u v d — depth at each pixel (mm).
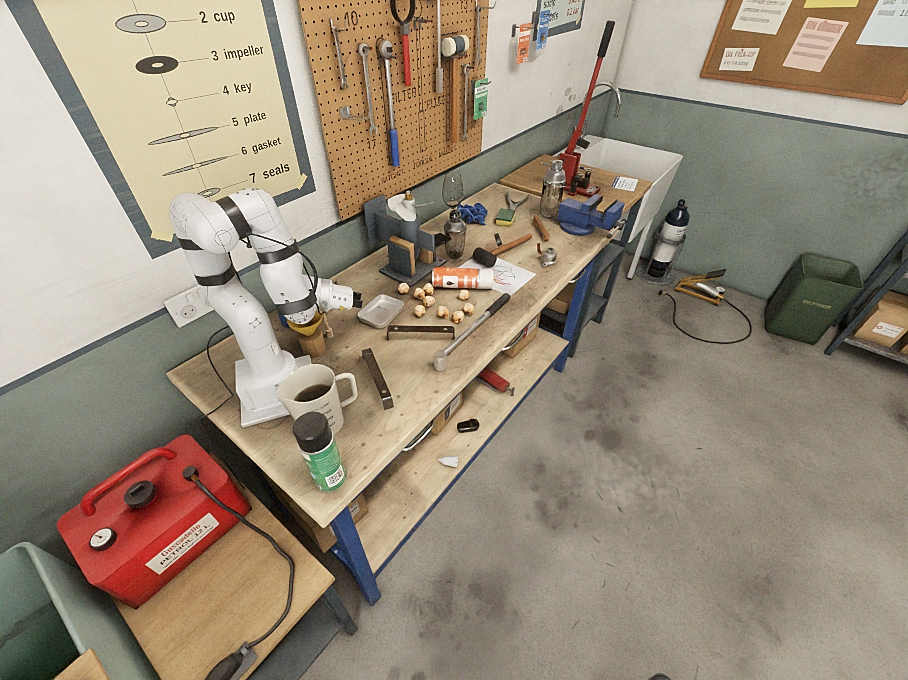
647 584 1573
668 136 2668
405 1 1211
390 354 1184
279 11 984
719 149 2540
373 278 1453
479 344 1214
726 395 2232
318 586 1072
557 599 1537
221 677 898
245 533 1168
